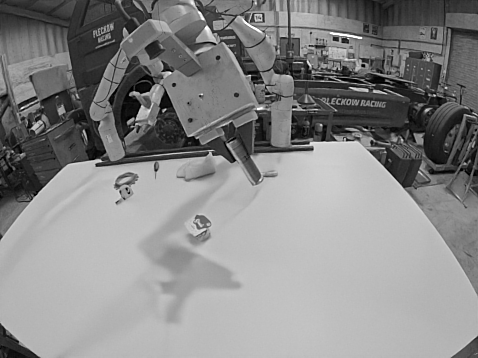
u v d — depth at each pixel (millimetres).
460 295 277
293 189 704
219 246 517
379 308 329
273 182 744
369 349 259
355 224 547
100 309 334
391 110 2043
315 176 763
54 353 194
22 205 1871
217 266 465
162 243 524
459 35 2895
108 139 848
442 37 3561
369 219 556
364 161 842
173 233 556
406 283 361
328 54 7424
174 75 226
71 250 470
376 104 2007
